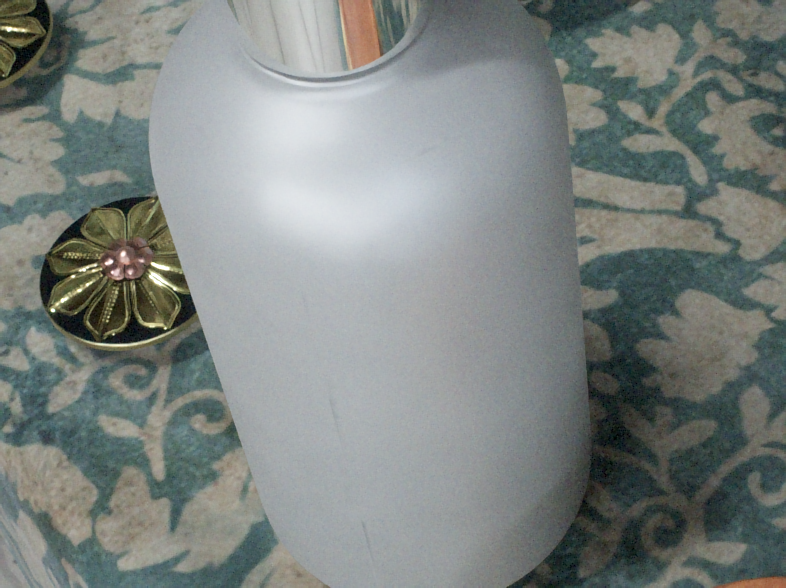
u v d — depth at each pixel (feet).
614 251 1.289
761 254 1.272
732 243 1.281
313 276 0.876
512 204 0.885
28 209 1.373
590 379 1.230
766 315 1.243
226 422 1.244
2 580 4.499
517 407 0.996
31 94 1.443
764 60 1.373
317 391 0.951
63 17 1.489
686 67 1.375
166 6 1.482
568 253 0.972
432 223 0.864
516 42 0.895
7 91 1.448
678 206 1.305
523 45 0.898
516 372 0.974
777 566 1.134
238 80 0.874
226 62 0.882
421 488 1.015
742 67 1.369
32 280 1.327
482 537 1.069
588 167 1.335
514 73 0.884
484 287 0.907
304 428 0.986
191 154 0.884
